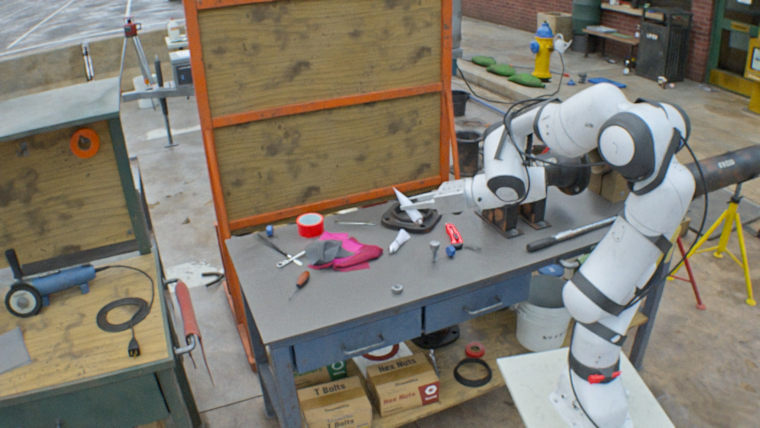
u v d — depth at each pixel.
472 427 2.195
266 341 1.441
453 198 1.379
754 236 3.430
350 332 1.572
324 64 2.386
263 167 2.472
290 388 1.567
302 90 2.396
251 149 2.412
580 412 1.154
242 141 2.379
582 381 1.157
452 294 1.674
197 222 3.854
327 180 2.635
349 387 1.858
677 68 7.088
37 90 6.791
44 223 1.625
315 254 1.794
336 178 2.651
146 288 1.628
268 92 2.336
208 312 2.931
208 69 2.187
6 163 1.497
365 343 1.614
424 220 1.958
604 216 1.996
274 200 2.563
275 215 2.575
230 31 2.158
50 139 1.532
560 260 1.791
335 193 2.683
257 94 2.319
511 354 2.129
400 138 2.704
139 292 1.609
